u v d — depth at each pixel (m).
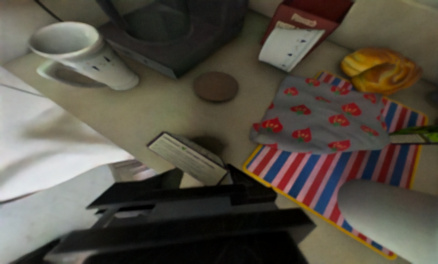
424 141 0.151
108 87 0.189
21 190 0.386
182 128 0.173
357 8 0.210
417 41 0.207
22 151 0.306
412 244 0.092
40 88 0.181
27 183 0.384
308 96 0.186
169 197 0.052
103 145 0.521
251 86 0.209
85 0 0.208
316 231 0.138
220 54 0.233
